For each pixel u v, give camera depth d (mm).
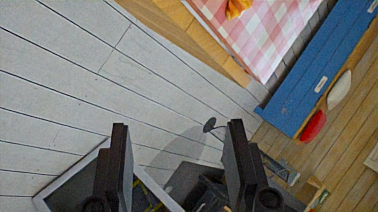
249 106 2818
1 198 1375
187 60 1832
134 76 1592
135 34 1451
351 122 2902
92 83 1421
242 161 142
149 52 1577
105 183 132
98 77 1428
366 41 2783
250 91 2667
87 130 1552
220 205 2628
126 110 1682
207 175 2961
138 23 1430
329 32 2804
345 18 2771
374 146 2765
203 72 2014
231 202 157
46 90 1266
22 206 1495
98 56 1367
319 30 2849
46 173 1501
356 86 2962
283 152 3108
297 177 2955
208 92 2186
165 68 1730
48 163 1477
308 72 2799
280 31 734
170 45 1661
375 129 2796
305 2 749
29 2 1035
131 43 1462
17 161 1339
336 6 2834
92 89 1439
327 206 2809
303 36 2872
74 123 1467
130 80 1586
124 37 1414
